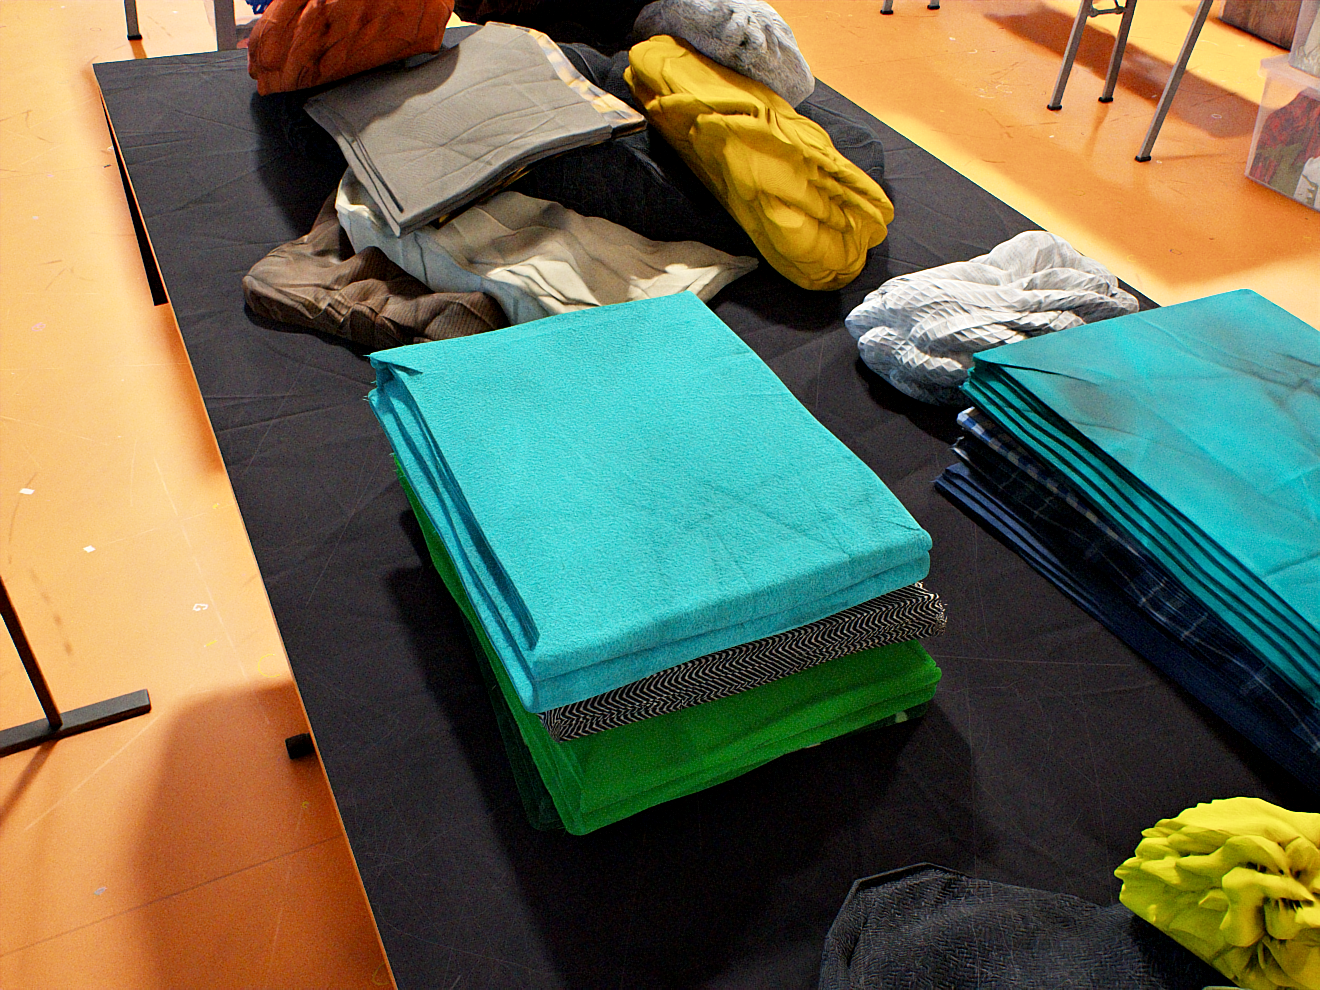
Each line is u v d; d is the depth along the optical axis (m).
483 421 0.586
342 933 1.293
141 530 1.775
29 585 1.674
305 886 1.335
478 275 0.820
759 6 0.953
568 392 0.611
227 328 0.825
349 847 0.526
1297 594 0.554
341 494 0.694
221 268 0.888
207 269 0.886
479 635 0.586
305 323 0.829
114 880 1.328
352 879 1.345
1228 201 2.900
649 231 0.929
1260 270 2.626
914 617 0.556
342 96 0.943
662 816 0.533
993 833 0.536
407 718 0.569
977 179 2.920
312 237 0.905
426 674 0.591
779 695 0.542
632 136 0.975
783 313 0.882
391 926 0.485
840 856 0.522
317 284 0.841
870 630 0.549
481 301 0.814
